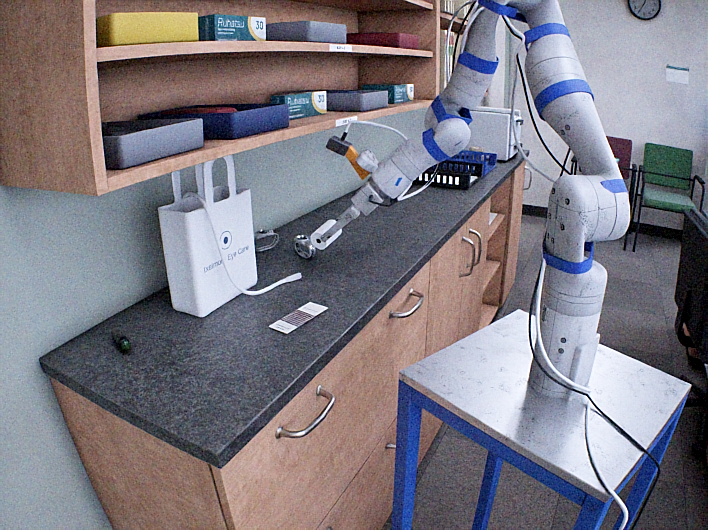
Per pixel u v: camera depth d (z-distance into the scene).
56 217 0.800
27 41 0.536
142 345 0.856
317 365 0.829
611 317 2.795
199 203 1.010
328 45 0.989
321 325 0.931
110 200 0.911
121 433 0.748
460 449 1.858
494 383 0.773
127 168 0.616
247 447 0.702
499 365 0.819
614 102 3.963
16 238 0.728
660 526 1.379
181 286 0.948
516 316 0.976
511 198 2.529
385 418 1.245
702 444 1.644
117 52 0.546
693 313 1.610
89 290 0.897
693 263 1.644
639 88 3.809
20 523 0.762
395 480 0.906
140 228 0.996
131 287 0.998
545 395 0.737
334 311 0.981
